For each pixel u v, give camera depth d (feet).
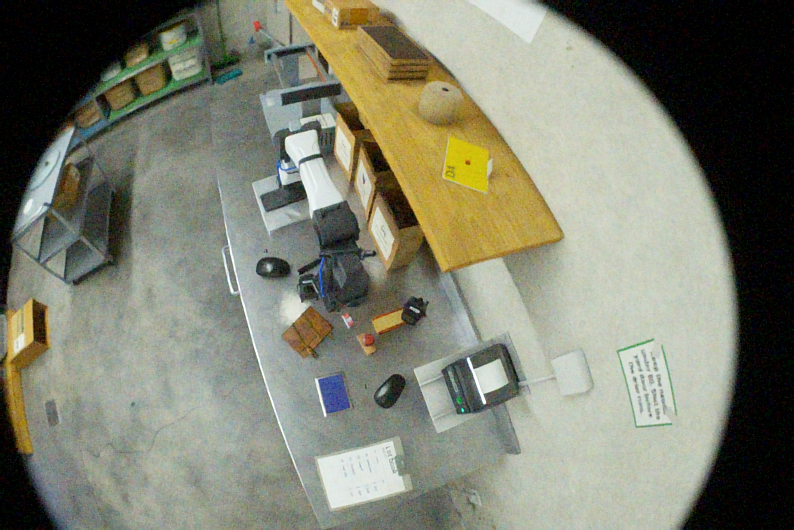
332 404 3.013
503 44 1.312
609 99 0.923
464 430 3.118
